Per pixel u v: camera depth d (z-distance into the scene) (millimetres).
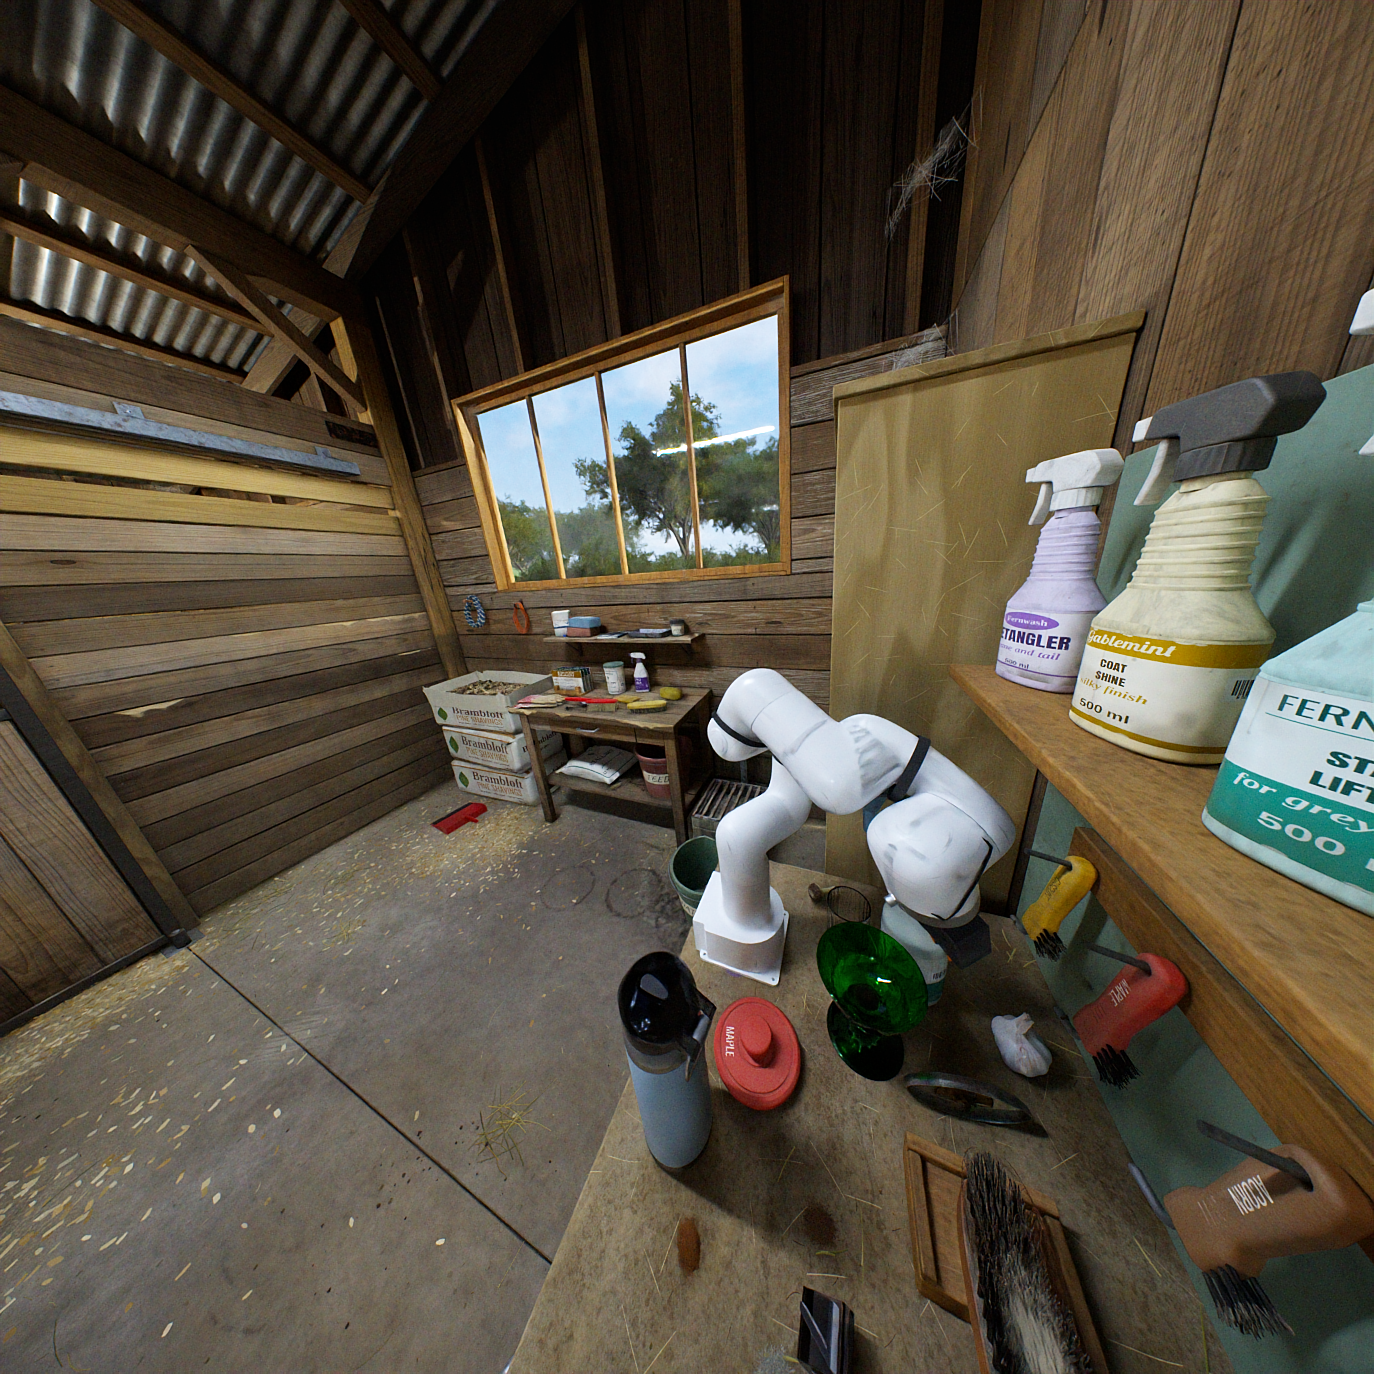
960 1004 505
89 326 2090
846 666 653
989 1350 260
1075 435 460
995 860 289
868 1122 405
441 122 1601
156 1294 755
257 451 1683
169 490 3585
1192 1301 298
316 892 1763
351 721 2143
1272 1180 215
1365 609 144
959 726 613
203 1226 834
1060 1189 354
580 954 1383
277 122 1531
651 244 1575
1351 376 227
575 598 2172
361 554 2162
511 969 1346
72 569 1352
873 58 1187
